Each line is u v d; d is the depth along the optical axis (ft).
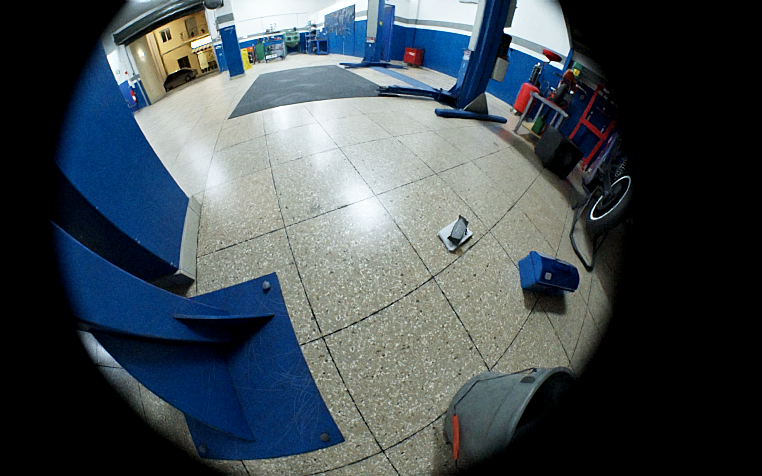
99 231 0.557
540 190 2.652
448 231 1.963
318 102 4.902
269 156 3.008
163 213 1.347
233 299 1.421
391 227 2.076
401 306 1.483
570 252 1.567
